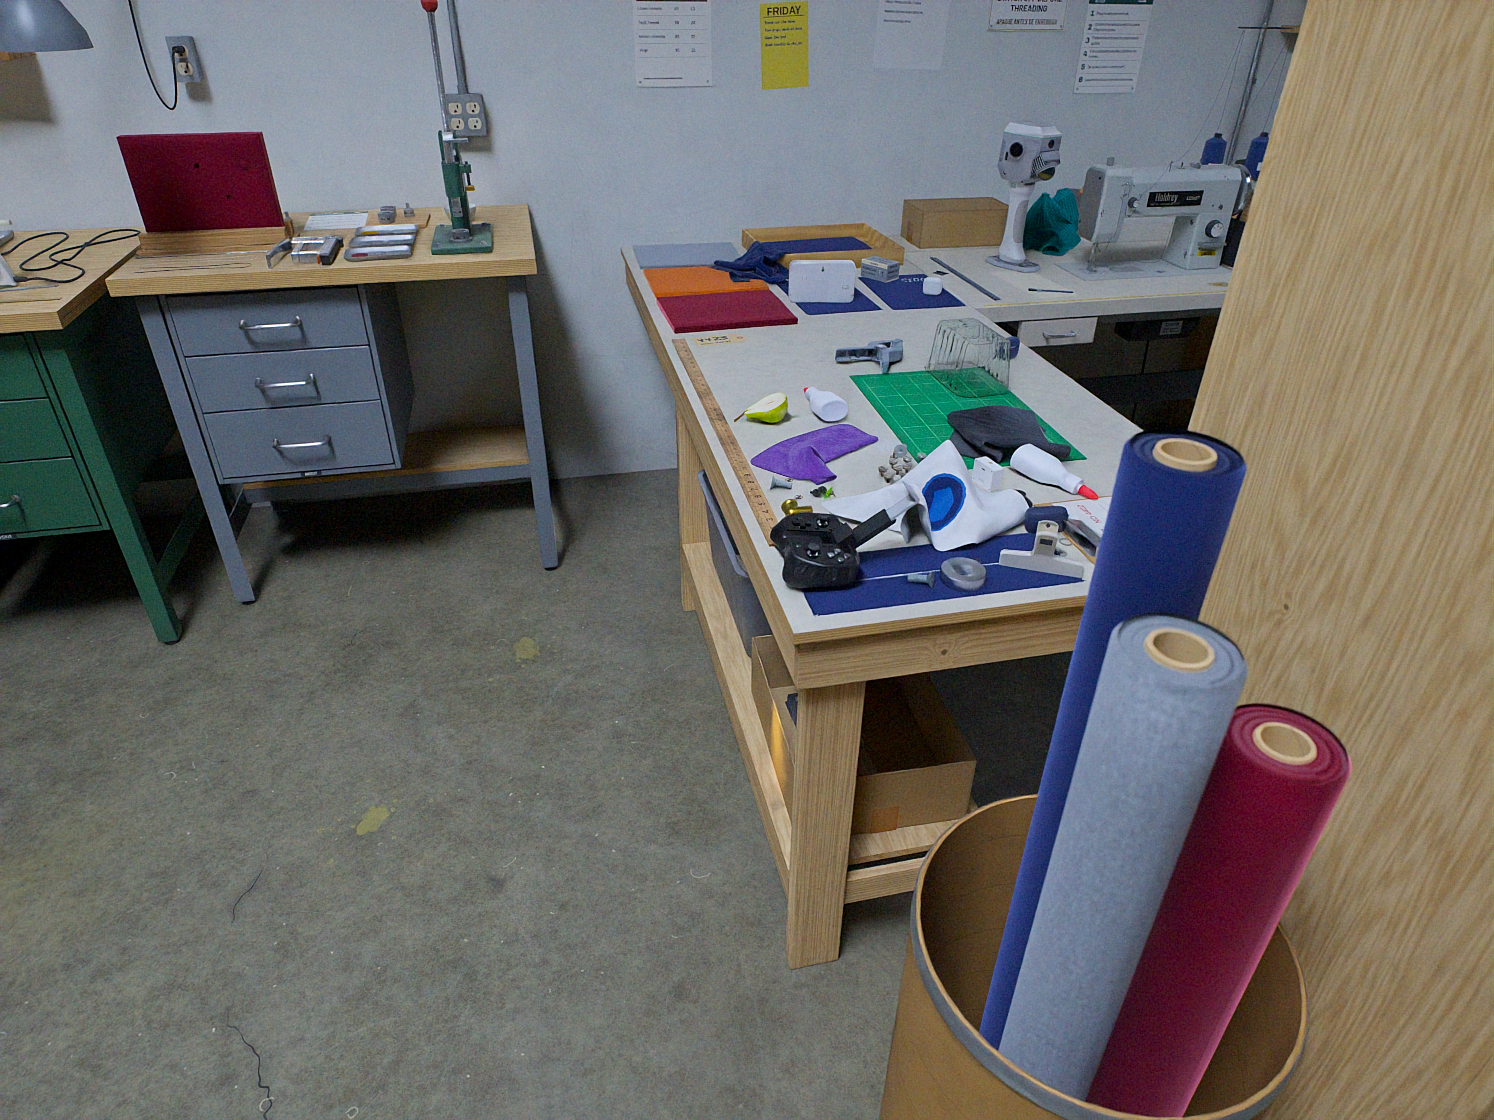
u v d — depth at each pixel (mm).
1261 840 806
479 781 2023
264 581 2660
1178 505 765
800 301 2392
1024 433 1705
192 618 2507
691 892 1789
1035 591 1301
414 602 2583
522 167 2677
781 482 1537
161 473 2855
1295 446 983
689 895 1783
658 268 2645
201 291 2091
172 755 2075
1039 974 893
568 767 2062
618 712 2216
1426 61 794
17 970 1629
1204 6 2876
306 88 2458
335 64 2445
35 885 1779
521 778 2032
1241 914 854
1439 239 801
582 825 1924
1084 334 2496
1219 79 3007
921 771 1581
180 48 2292
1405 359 846
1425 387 830
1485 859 824
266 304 2169
